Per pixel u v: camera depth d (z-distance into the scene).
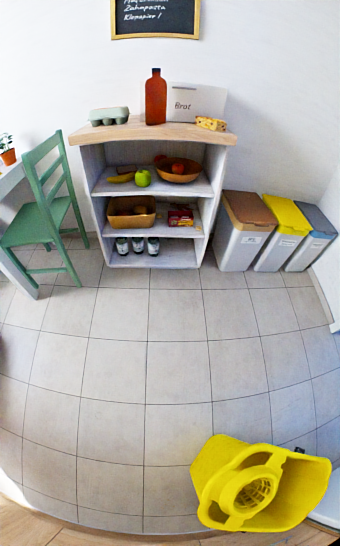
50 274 1.221
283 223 0.874
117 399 0.764
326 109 0.541
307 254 1.062
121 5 0.262
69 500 0.360
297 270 1.225
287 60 0.403
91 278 1.207
